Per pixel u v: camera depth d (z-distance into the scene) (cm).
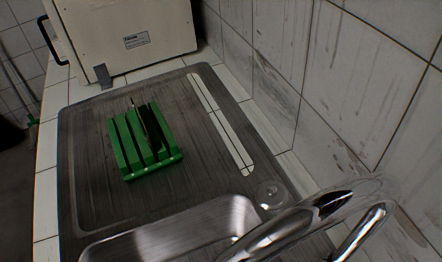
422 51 24.7
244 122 70.7
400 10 25.4
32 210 154.6
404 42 26.4
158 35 85.1
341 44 36.5
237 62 78.8
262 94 69.8
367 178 17.4
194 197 57.7
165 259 66.7
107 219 56.4
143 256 62.1
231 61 83.3
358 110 37.8
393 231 37.2
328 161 50.2
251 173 60.3
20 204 158.2
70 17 70.9
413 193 31.6
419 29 24.1
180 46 90.6
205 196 57.6
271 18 52.2
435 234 29.5
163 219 55.1
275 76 59.3
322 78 43.7
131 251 58.9
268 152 63.4
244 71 76.1
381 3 27.4
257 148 64.7
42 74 184.8
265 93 67.8
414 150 29.8
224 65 89.1
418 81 26.4
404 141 31.0
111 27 77.6
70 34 74.1
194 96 80.6
